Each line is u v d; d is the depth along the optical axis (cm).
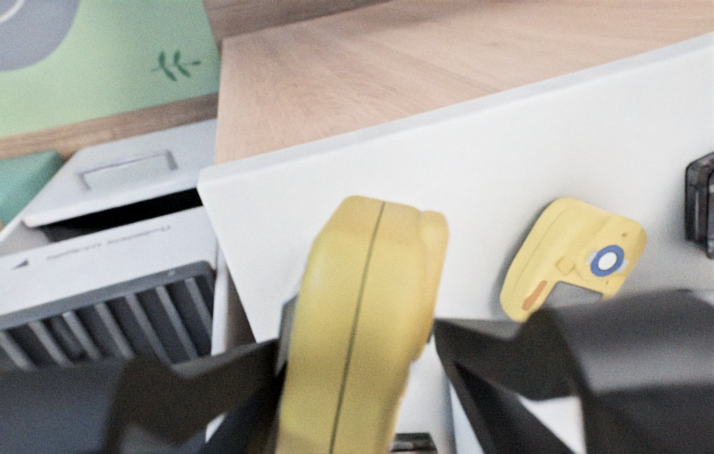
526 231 28.0
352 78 41.2
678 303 6.0
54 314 43.1
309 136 29.2
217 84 103.9
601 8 45.9
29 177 86.4
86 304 43.4
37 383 6.2
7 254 64.5
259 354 11.1
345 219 10.9
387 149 23.3
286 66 52.3
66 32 93.6
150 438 6.9
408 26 61.0
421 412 33.8
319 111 33.9
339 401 10.1
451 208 26.0
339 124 30.3
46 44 93.8
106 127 103.1
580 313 6.0
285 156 23.3
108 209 99.4
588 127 25.6
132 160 74.2
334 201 24.0
